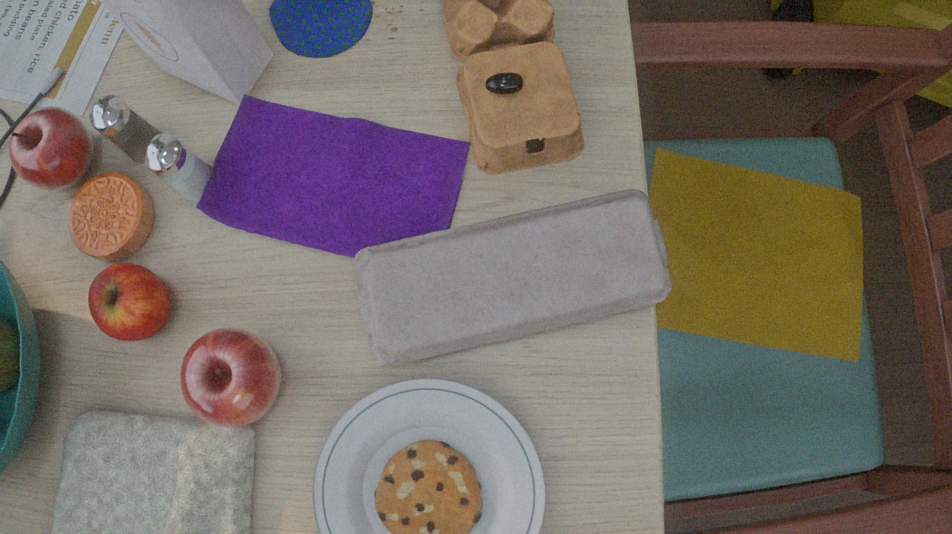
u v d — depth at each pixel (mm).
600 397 505
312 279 529
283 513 484
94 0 600
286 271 531
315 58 578
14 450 437
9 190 551
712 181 841
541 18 538
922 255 725
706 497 816
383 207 539
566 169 551
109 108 474
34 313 522
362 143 549
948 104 1158
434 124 561
